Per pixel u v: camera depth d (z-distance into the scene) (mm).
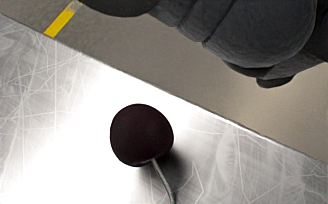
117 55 1576
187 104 235
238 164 210
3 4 1918
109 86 257
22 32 303
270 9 88
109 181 227
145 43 1562
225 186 207
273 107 1291
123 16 96
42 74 278
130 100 248
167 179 218
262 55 92
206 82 1405
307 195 193
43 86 273
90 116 251
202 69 1434
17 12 1863
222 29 90
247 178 205
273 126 1263
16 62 291
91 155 238
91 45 1640
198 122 227
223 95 1363
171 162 221
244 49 92
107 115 248
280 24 89
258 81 129
